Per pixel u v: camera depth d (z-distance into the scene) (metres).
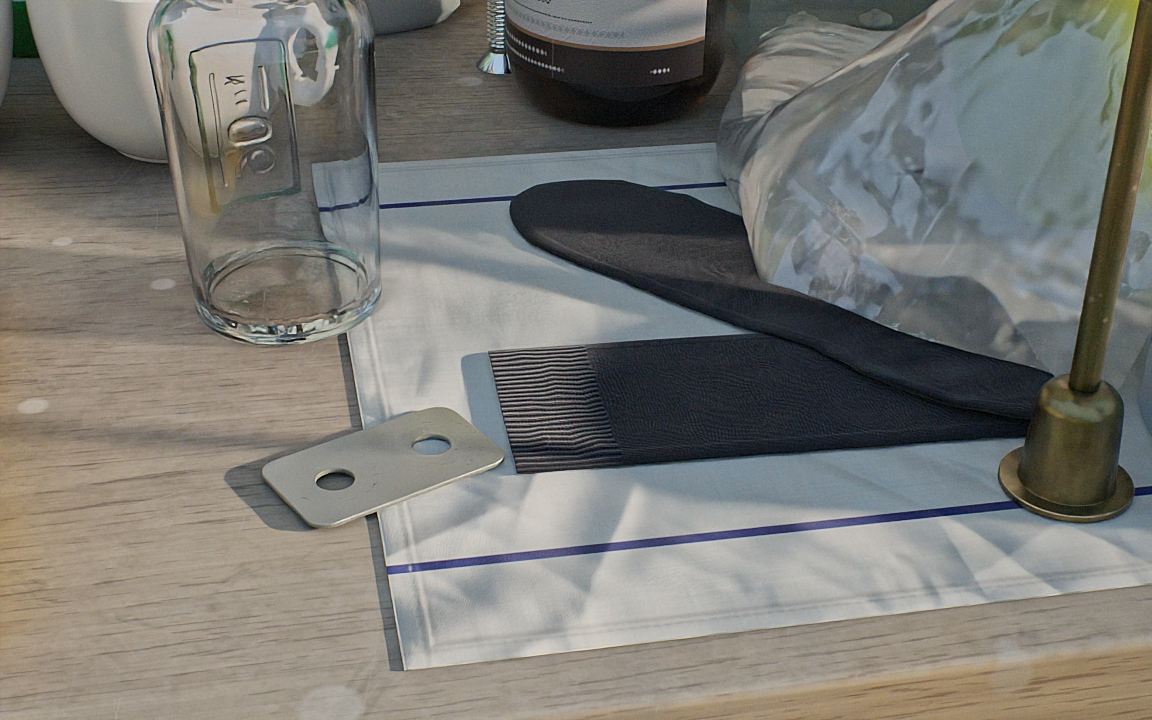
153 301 0.553
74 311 0.546
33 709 0.388
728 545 0.446
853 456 0.483
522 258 0.583
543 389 0.506
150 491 0.462
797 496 0.465
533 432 0.486
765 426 0.491
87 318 0.543
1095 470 0.456
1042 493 0.462
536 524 0.452
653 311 0.553
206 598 0.423
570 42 0.662
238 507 0.457
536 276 0.572
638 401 0.501
